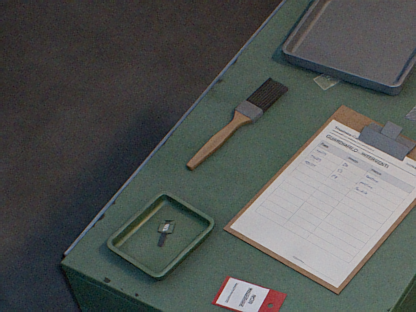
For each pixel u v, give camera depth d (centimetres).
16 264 293.1
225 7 344.3
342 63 209.4
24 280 290.2
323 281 182.6
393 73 207.6
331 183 193.7
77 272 186.0
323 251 185.8
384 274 183.4
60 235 297.9
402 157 196.0
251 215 190.4
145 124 318.7
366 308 179.8
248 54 212.0
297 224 189.1
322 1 216.8
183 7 344.8
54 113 322.1
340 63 209.4
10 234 298.6
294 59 208.5
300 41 212.8
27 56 335.2
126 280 184.2
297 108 204.1
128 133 317.0
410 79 207.2
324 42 212.6
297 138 200.1
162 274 182.0
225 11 343.3
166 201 192.3
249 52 212.3
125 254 184.4
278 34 214.7
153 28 340.1
